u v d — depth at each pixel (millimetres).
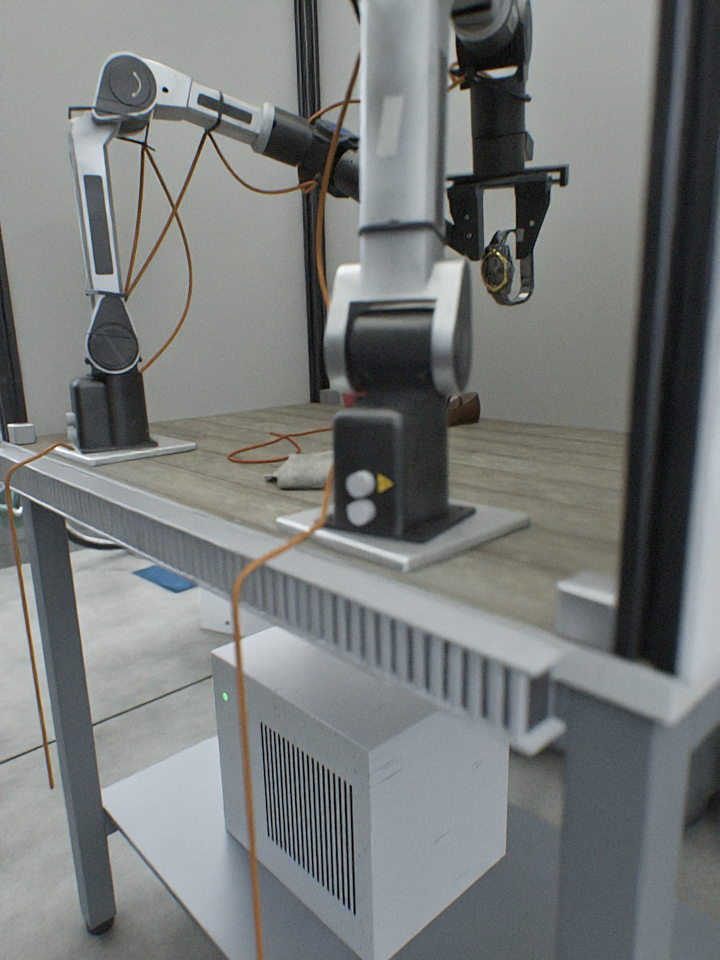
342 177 852
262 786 947
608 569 417
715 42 237
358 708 833
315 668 932
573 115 884
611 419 920
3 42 900
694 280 255
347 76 1161
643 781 320
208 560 516
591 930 359
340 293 473
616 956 350
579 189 896
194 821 1079
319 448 850
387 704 840
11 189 934
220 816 1088
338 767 799
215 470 736
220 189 1145
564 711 347
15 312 961
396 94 436
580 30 858
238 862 994
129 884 1254
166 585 2676
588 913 358
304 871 902
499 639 336
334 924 869
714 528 274
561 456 761
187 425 1081
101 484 697
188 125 1090
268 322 1252
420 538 444
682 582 279
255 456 809
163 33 1040
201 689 1923
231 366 1213
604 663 313
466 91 995
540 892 928
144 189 1058
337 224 1243
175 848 1024
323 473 634
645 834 325
